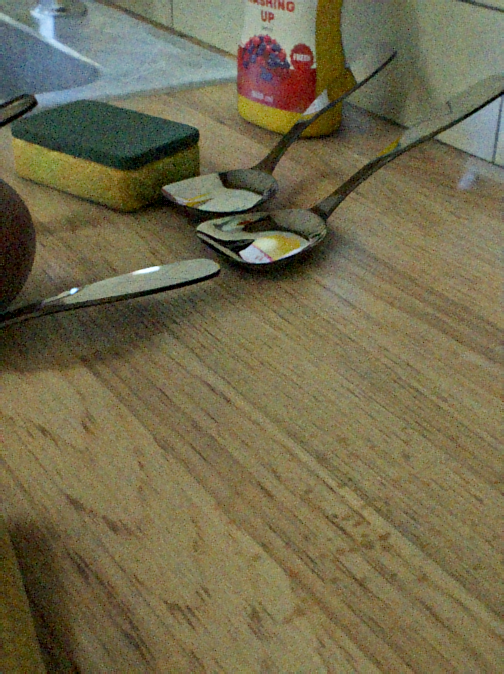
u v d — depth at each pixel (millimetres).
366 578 312
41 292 472
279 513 338
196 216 550
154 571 313
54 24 914
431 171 614
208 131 673
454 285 483
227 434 376
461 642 290
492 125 617
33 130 572
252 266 480
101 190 555
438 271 496
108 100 724
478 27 606
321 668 281
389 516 337
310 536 328
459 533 330
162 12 921
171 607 300
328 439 374
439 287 481
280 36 638
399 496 346
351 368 417
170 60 815
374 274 492
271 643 289
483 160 632
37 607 299
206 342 434
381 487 350
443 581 311
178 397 397
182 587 307
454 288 481
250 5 650
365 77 614
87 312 456
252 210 533
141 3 950
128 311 457
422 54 652
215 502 342
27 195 573
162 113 704
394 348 432
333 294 474
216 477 354
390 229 539
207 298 469
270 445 370
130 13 967
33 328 442
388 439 375
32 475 353
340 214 555
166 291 474
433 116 545
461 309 463
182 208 538
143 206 557
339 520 335
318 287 480
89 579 310
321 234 509
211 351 428
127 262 500
